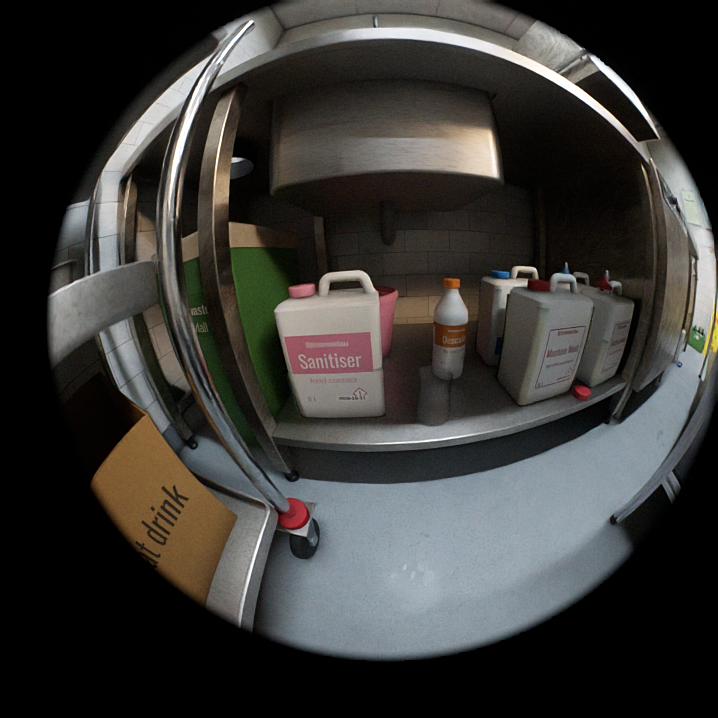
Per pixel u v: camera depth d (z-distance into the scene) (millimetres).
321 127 264
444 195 454
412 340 772
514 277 520
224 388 418
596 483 228
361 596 132
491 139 269
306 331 337
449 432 351
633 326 344
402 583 163
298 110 243
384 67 181
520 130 336
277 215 823
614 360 346
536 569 108
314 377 365
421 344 735
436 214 835
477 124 257
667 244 146
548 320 315
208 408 132
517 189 773
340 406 391
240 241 350
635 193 211
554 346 333
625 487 145
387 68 185
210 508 117
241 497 183
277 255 533
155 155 162
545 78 93
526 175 650
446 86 222
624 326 314
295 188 332
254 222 827
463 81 202
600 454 302
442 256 895
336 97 237
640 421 296
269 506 174
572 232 598
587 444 361
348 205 538
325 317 331
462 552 215
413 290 945
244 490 337
